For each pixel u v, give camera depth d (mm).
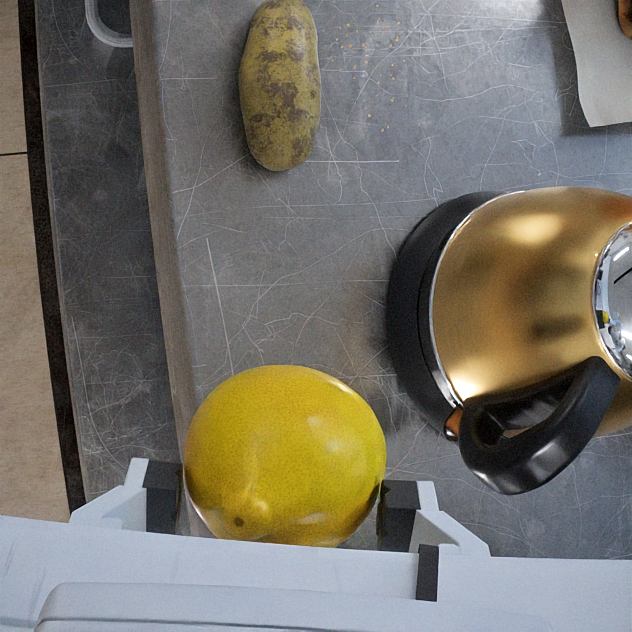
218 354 542
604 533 621
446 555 236
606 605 220
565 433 435
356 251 574
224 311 545
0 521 229
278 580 221
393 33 593
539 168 622
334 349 565
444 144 599
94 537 227
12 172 1332
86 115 1174
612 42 652
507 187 613
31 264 1333
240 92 538
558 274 462
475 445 480
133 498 260
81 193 1166
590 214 472
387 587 222
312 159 569
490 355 496
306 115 536
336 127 576
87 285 1161
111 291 1171
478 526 589
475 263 508
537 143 623
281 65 530
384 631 107
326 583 221
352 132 579
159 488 266
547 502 607
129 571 218
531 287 471
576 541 613
